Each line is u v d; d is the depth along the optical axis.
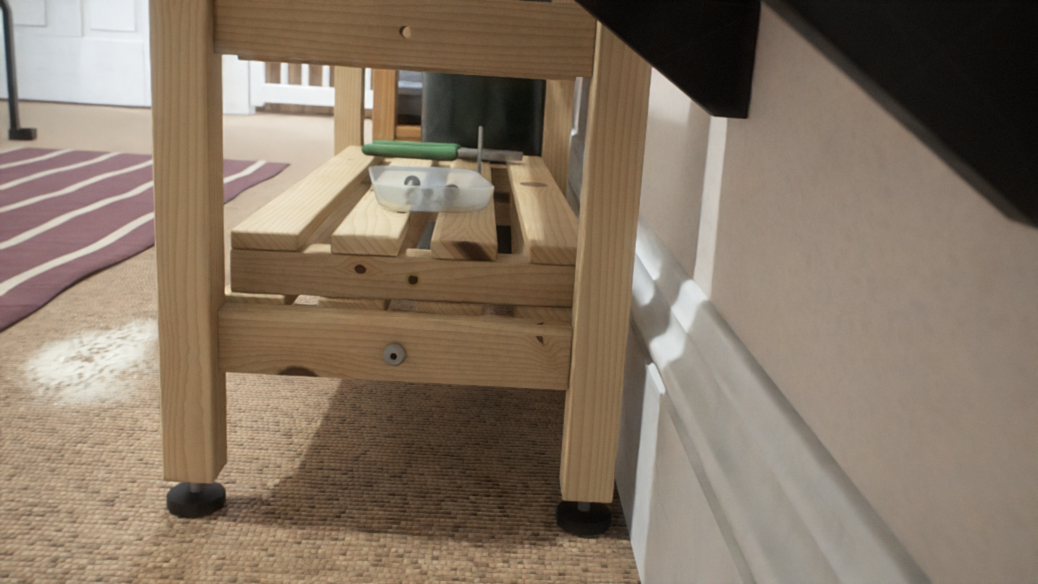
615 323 0.565
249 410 0.761
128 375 0.819
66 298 1.031
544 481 0.670
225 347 0.576
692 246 0.565
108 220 1.421
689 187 0.584
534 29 0.536
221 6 0.529
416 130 1.395
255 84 3.301
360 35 0.535
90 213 1.463
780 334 0.384
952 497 0.236
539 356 0.582
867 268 0.298
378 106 1.381
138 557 0.542
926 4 0.165
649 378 0.560
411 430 0.743
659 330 0.570
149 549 0.551
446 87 1.184
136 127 2.728
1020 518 0.206
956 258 0.241
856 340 0.304
